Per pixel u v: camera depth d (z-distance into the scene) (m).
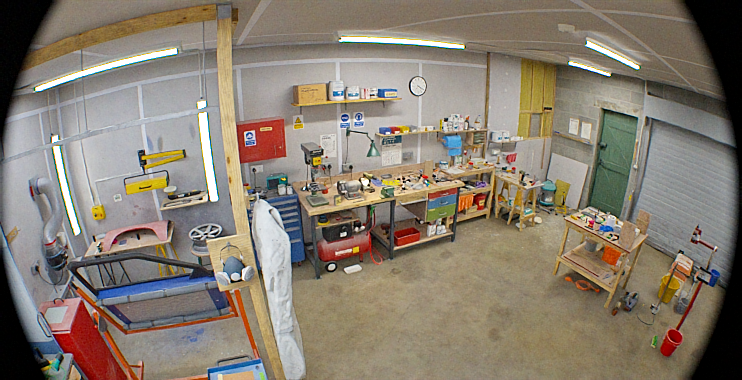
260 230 1.662
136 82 2.843
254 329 3.018
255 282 1.773
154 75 2.922
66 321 1.457
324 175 4.258
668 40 1.007
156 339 2.669
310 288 3.706
